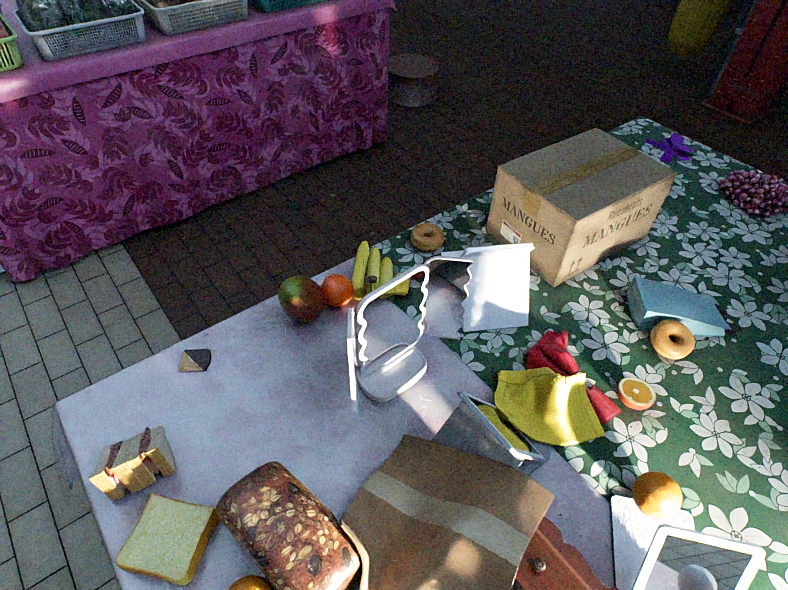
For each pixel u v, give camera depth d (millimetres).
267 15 2400
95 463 980
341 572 763
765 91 3488
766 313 1288
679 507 888
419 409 1078
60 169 2191
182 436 1023
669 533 736
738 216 1560
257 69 2476
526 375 1119
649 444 1034
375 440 1027
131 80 2158
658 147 1825
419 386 1117
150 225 2609
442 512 847
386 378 1110
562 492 964
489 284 1196
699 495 965
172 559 831
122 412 1056
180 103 2347
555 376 1039
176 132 2408
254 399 1085
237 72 2422
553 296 1309
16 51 1917
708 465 1006
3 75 1909
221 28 2277
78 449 999
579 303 1295
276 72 2543
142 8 2265
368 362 1028
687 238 1482
